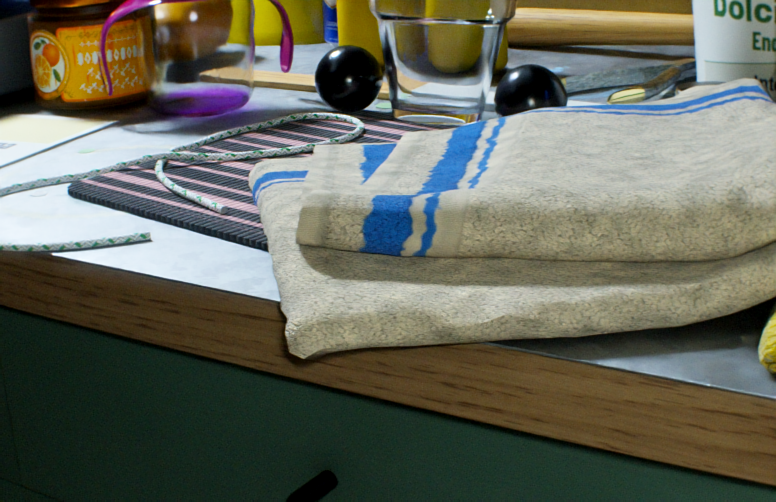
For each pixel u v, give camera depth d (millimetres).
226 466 593
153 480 625
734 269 446
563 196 463
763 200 451
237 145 715
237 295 508
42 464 672
